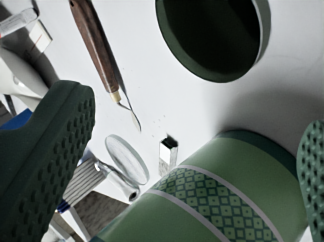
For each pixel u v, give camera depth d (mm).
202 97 200
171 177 171
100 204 1150
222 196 150
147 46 210
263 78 157
